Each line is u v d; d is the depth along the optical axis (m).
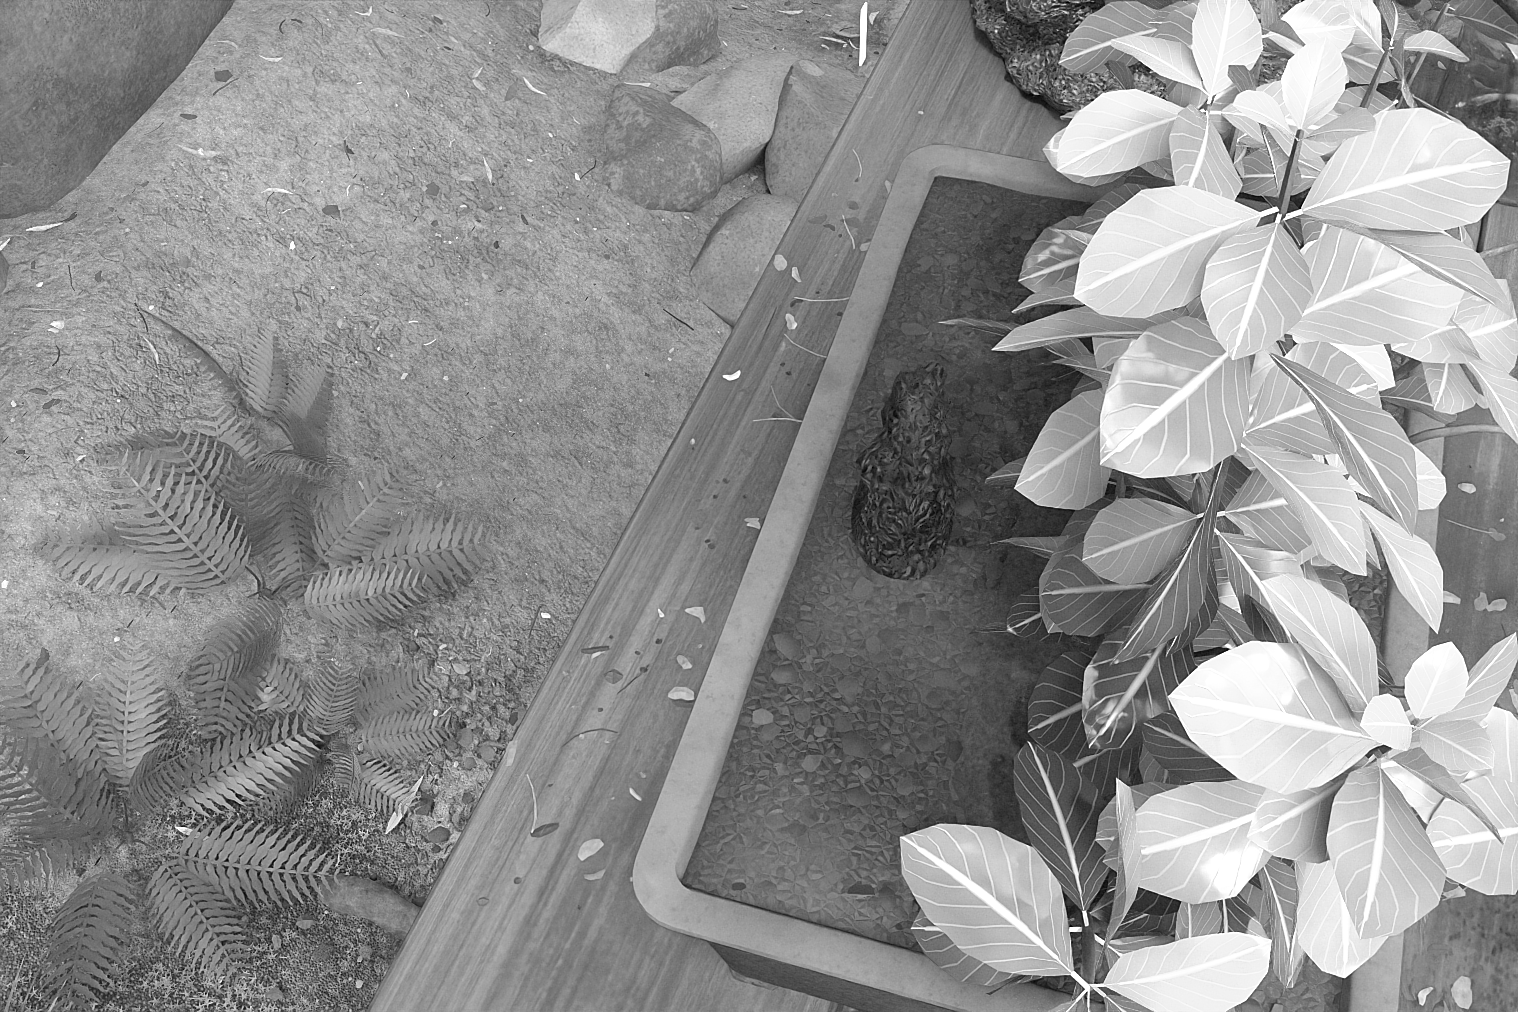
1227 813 0.446
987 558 0.757
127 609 1.288
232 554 1.271
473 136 1.732
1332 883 0.447
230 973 1.173
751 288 1.783
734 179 1.906
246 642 1.297
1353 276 0.414
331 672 1.264
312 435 1.273
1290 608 0.380
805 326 1.007
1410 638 0.719
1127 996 0.438
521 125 1.778
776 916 0.649
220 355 1.450
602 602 0.888
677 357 1.734
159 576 1.280
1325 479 0.455
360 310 1.570
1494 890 0.471
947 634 0.733
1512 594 0.877
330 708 1.336
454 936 0.776
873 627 0.736
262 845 1.201
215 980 1.220
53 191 1.484
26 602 1.254
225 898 1.200
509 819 0.812
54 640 1.253
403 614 1.409
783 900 0.659
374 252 1.609
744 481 0.936
